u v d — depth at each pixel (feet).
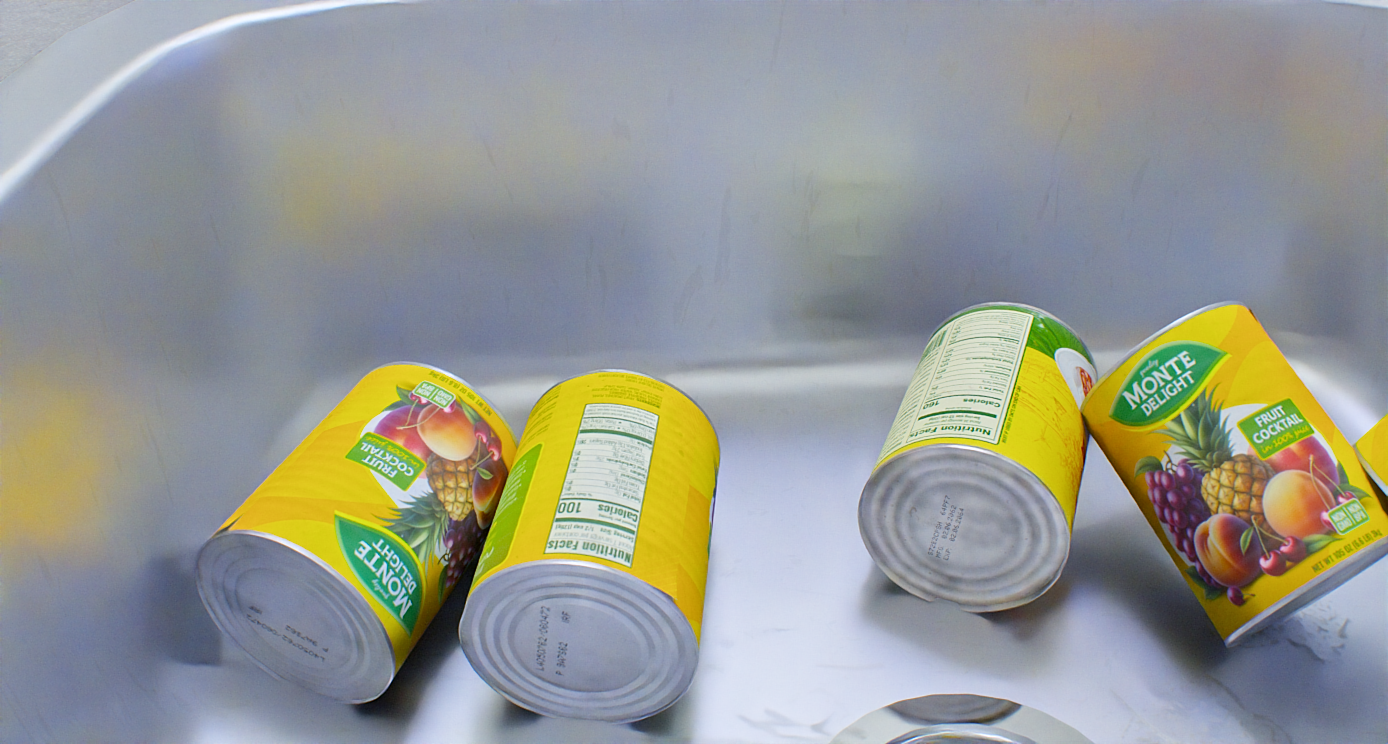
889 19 1.462
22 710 0.850
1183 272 1.688
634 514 1.118
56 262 0.987
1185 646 1.242
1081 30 1.486
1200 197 1.624
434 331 1.636
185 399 1.275
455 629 1.285
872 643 1.269
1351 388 1.607
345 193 1.497
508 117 1.492
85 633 0.975
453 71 1.450
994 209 1.619
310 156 1.452
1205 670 1.209
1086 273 1.683
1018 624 1.286
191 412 1.289
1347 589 1.300
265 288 1.471
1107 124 1.560
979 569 1.278
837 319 1.687
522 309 1.640
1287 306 1.679
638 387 1.293
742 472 1.531
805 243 1.625
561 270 1.616
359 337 1.600
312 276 1.532
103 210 1.092
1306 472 1.106
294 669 1.184
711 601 1.328
